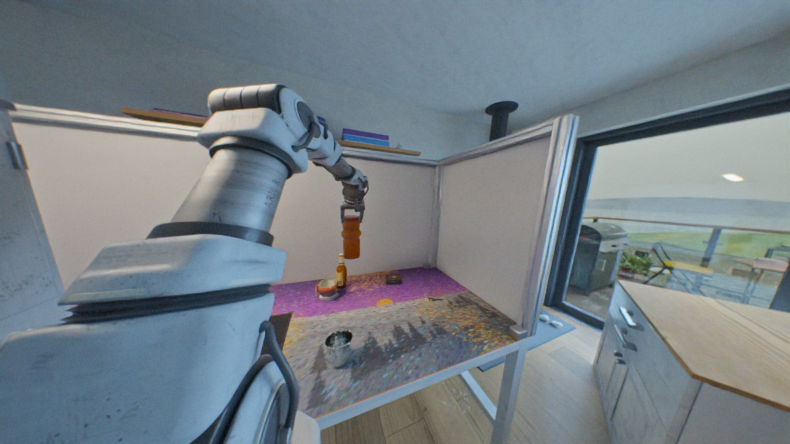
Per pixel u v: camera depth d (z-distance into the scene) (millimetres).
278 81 1185
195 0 769
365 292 876
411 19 821
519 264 675
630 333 828
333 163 408
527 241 645
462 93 1375
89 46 886
